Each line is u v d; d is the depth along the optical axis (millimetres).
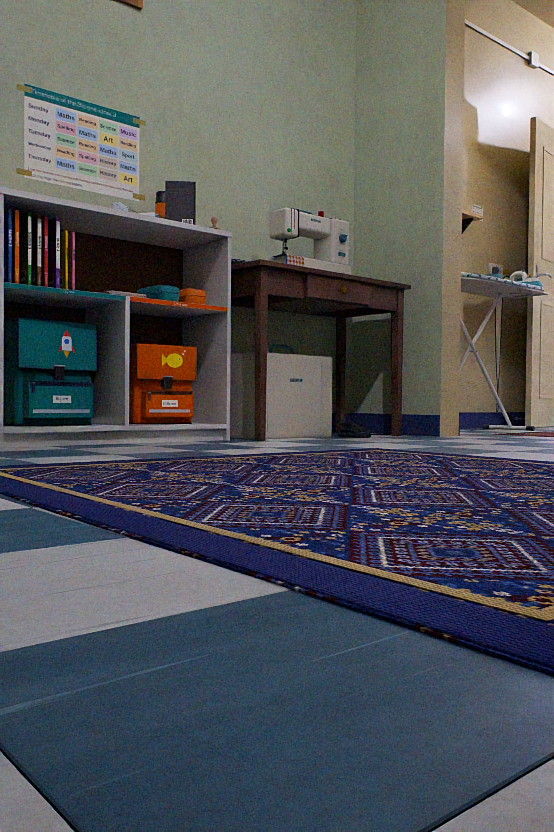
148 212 2975
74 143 2910
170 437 2832
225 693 404
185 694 403
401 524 954
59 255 2552
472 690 412
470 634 498
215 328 3032
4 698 395
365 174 3889
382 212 3798
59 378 2580
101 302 2723
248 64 3467
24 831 274
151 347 2853
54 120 2854
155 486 1345
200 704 390
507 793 304
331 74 3823
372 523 960
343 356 3816
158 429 2769
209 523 948
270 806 292
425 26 3575
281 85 3603
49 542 826
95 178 2972
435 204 3535
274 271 3005
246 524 943
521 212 5029
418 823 281
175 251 3197
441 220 3508
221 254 2996
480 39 4672
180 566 713
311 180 3748
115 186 3030
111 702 391
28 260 2481
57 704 388
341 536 865
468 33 4588
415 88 3625
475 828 278
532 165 4731
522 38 4987
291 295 3068
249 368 3112
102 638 496
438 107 3518
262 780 312
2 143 2727
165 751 337
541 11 5020
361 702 394
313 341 3783
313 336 3783
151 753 335
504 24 4843
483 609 559
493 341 4845
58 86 2863
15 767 327
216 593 614
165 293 2825
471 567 708
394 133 3732
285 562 715
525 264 5077
